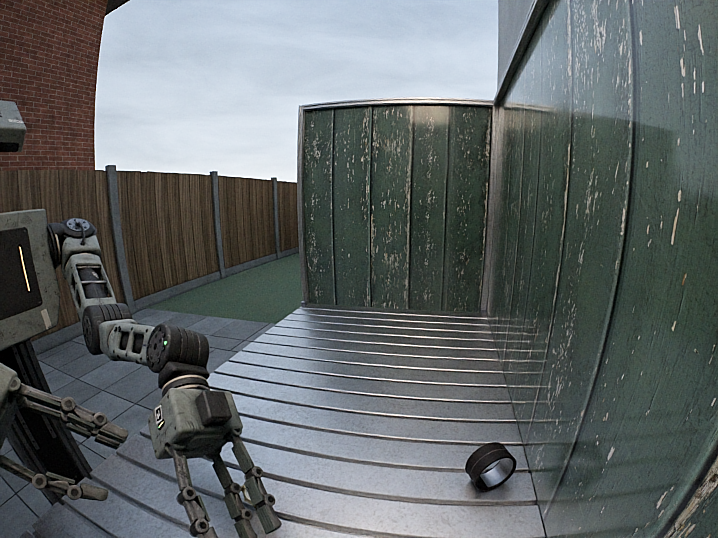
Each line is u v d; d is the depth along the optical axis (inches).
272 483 14.48
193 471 13.89
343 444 18.42
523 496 14.81
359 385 25.40
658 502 5.64
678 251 6.17
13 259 11.52
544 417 15.47
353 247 42.90
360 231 42.18
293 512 12.91
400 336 36.02
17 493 21.91
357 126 37.86
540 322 17.82
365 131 38.04
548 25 14.32
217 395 11.49
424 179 39.68
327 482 15.23
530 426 17.83
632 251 8.31
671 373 6.19
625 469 7.41
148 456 13.86
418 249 42.53
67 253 16.07
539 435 15.89
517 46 20.02
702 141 4.99
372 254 43.07
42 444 15.78
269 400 22.38
